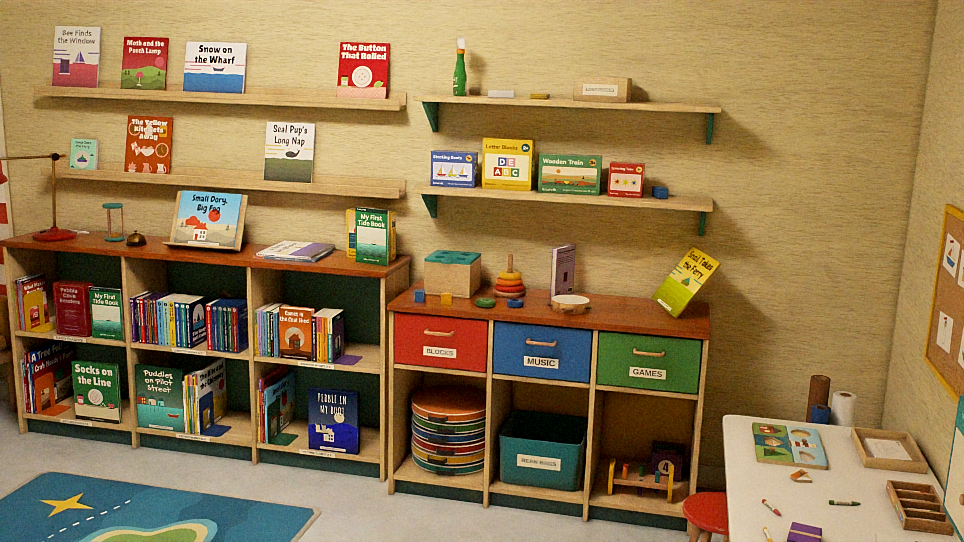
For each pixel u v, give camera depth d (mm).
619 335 3307
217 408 4079
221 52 3867
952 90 2956
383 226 3632
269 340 3771
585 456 3717
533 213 3731
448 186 3647
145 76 3943
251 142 3945
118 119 4066
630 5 3474
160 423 3979
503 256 3799
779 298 3581
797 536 2320
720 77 3456
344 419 3770
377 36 3721
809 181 3463
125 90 3923
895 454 2854
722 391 3711
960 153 2811
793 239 3522
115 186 4142
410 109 3755
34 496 3560
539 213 3725
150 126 4017
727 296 3625
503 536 3372
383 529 3397
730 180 3528
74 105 4101
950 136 2937
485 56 3639
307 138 3860
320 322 3699
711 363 3697
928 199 3147
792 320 3588
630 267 3688
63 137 4148
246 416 4159
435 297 3595
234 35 3859
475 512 3544
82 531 3312
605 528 3451
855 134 3391
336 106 3724
